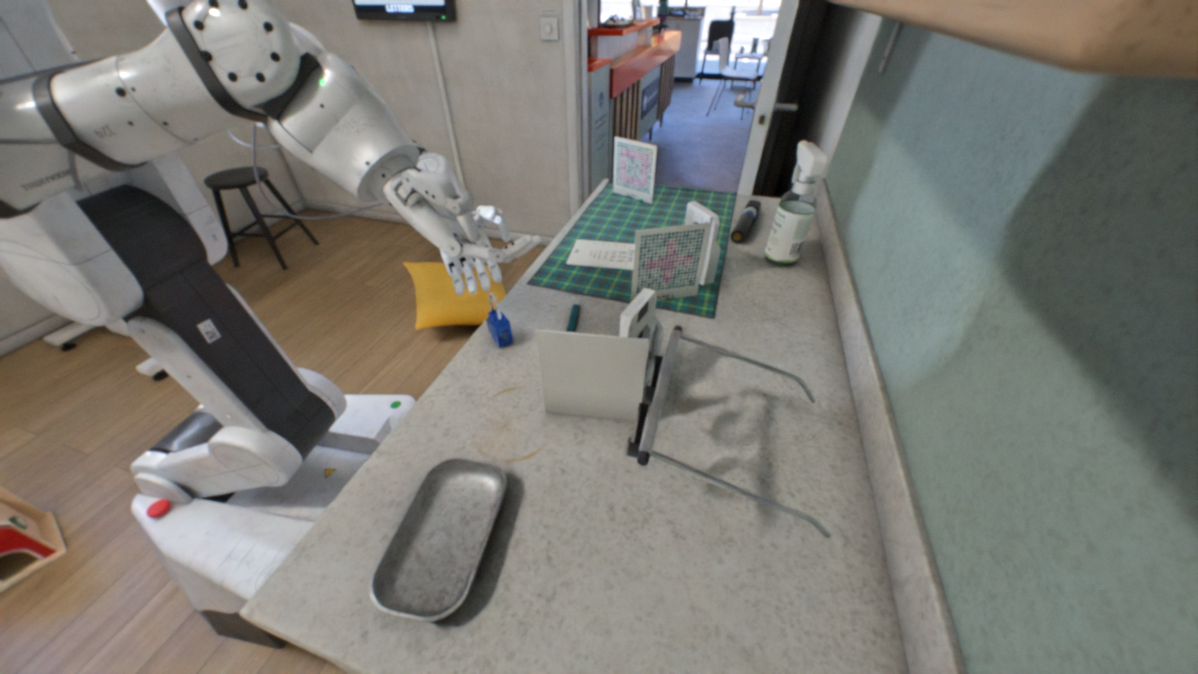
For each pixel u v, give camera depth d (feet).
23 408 5.420
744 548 1.325
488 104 7.338
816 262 2.684
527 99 7.079
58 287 1.850
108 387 5.699
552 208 8.201
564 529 1.373
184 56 1.187
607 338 1.442
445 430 1.680
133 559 3.987
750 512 1.416
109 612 3.650
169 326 2.137
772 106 3.597
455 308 6.193
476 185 8.419
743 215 3.016
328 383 3.030
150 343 2.199
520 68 6.813
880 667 1.094
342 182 1.376
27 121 1.191
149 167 1.969
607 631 1.156
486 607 1.202
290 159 9.525
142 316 2.124
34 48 1.554
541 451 1.603
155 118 1.260
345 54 7.593
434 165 2.306
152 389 5.668
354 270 8.020
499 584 1.248
